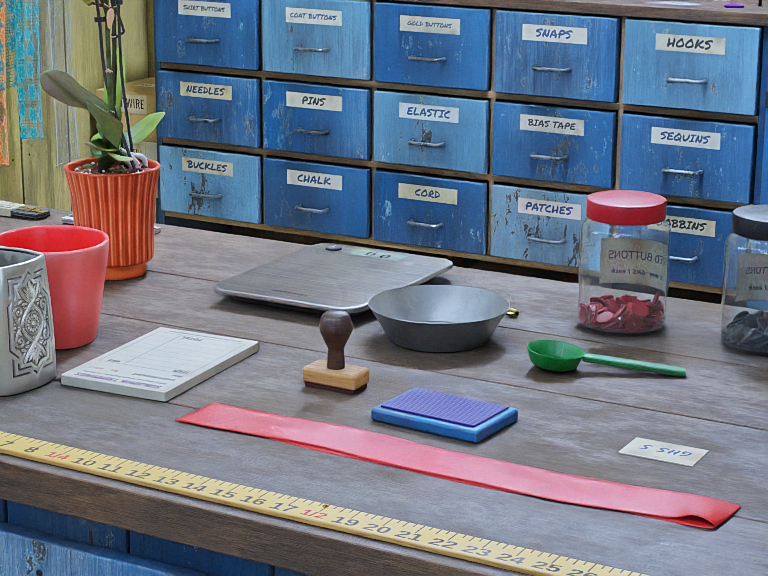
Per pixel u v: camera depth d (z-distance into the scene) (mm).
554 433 1413
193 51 4255
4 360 1483
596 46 3746
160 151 4372
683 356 1612
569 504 1270
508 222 3944
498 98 3908
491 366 1580
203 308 1756
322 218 4183
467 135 3945
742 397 1501
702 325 1708
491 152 3946
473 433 1386
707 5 3700
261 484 1304
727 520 1243
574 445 1387
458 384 1531
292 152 4205
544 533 1219
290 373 1558
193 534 1270
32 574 1375
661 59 3682
